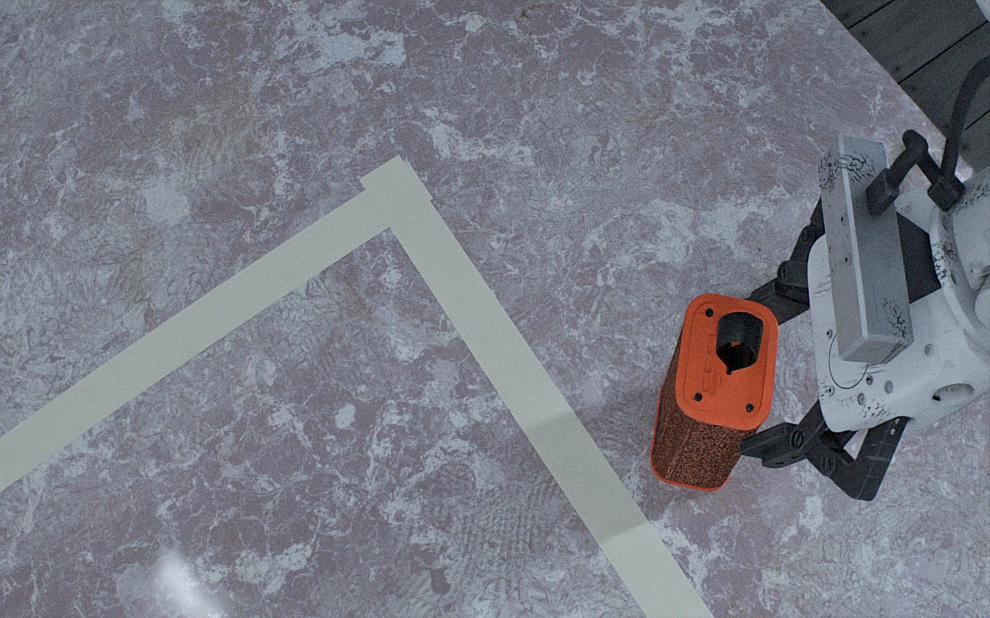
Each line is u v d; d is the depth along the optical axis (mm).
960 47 1769
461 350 663
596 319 671
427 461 633
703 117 734
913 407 439
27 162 729
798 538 610
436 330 669
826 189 425
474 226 699
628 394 650
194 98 748
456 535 615
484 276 684
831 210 419
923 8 1806
